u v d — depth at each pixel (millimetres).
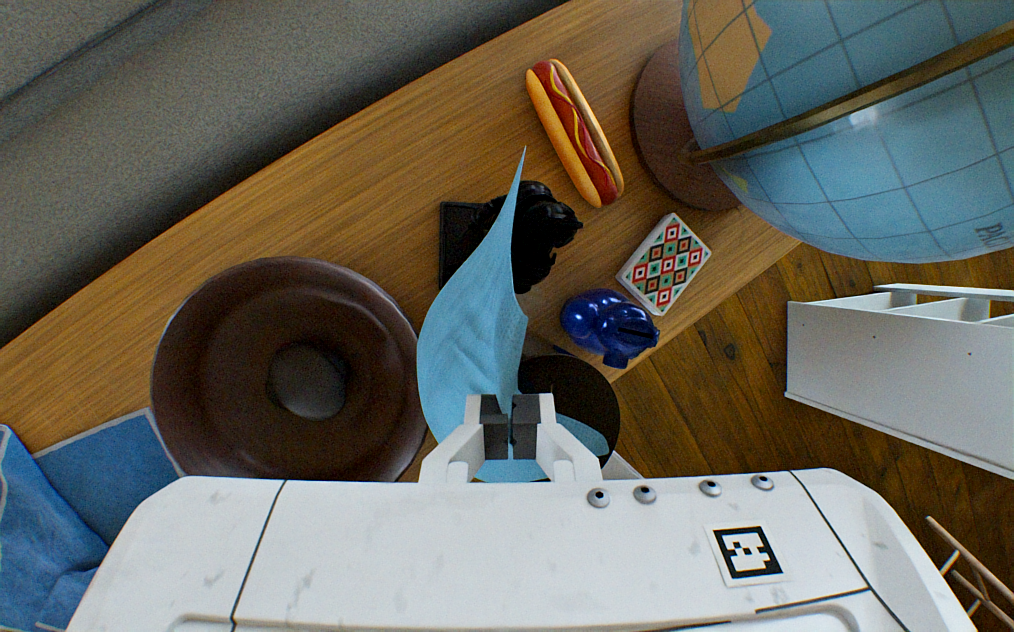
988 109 163
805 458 1554
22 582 365
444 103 418
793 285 1462
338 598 91
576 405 301
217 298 343
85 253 370
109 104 345
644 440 1391
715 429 1448
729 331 1421
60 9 295
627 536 104
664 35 459
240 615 86
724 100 252
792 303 1440
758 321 1443
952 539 1638
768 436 1502
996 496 1902
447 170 425
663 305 469
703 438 1441
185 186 387
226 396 383
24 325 393
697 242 471
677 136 448
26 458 354
